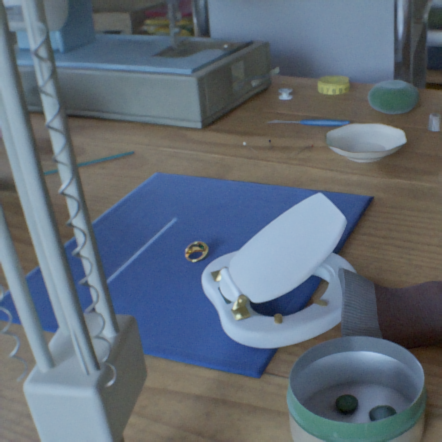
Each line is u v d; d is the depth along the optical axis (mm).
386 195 745
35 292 589
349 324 519
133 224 696
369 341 465
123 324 335
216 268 585
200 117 917
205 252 630
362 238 665
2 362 507
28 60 1012
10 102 230
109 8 2843
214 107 944
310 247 531
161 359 511
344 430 396
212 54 978
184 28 2460
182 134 922
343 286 539
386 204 727
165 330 540
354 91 1066
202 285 596
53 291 312
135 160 848
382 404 464
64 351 316
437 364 502
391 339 515
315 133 911
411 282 597
